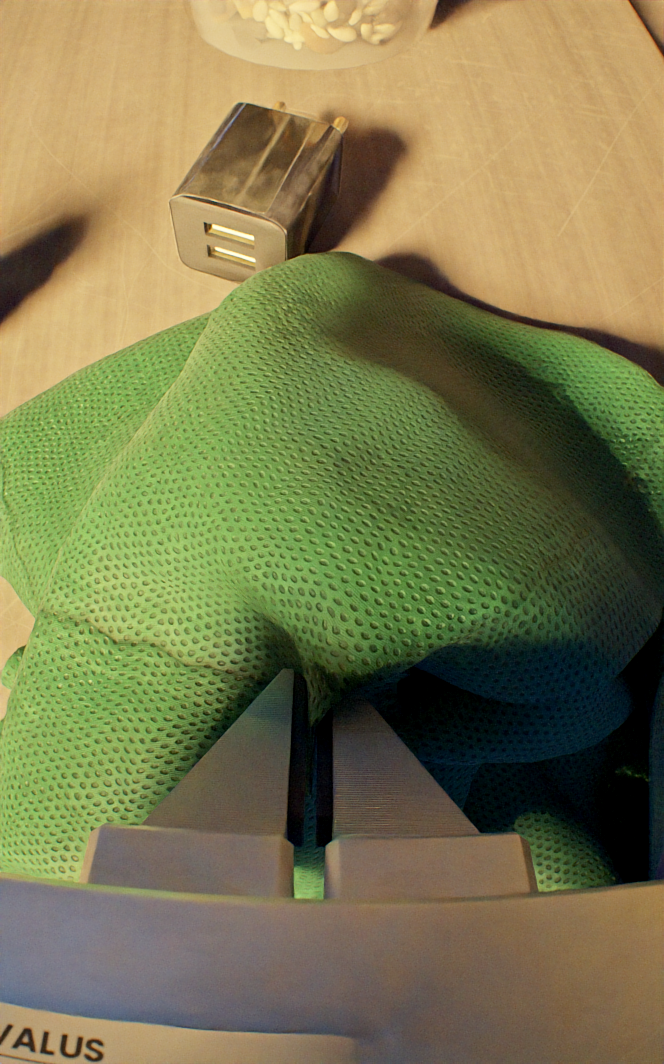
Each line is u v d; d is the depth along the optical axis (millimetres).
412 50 235
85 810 115
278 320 141
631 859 149
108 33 234
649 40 250
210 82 224
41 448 164
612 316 199
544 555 111
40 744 122
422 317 173
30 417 169
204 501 115
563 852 140
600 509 150
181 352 174
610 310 200
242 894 74
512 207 211
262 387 126
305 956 54
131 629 125
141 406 167
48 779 119
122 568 126
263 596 107
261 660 115
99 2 242
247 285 152
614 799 156
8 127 216
